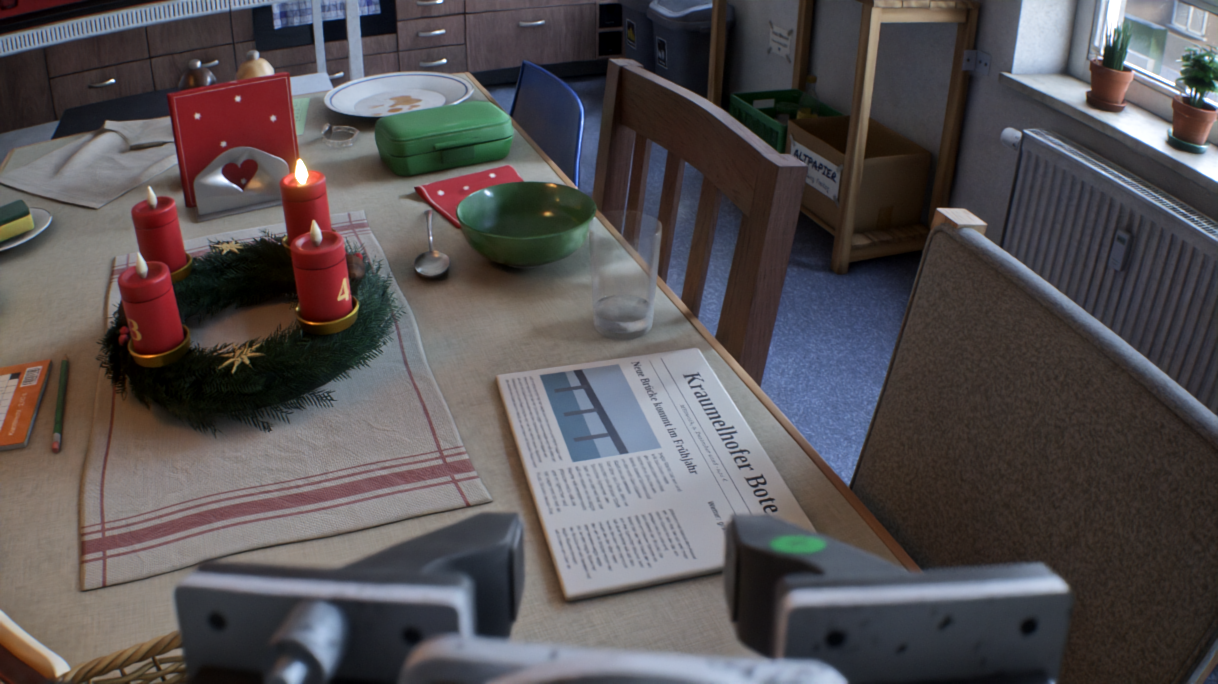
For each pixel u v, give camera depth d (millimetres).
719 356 921
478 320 970
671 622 633
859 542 701
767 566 171
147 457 760
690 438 797
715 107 1019
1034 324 678
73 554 655
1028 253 2270
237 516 704
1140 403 581
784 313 2473
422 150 1283
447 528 184
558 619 633
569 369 882
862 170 2581
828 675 107
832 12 3055
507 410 827
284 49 3635
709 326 2408
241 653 123
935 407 791
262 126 1198
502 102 3960
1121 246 1933
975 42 2441
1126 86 2083
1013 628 122
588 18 4075
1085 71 2340
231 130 1180
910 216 2740
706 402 841
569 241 1026
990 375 720
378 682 123
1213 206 1802
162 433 789
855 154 2468
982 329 732
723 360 915
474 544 174
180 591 122
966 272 754
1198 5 1918
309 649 109
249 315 968
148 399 781
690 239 2838
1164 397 567
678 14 3480
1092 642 617
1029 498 685
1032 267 2261
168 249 882
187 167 1175
